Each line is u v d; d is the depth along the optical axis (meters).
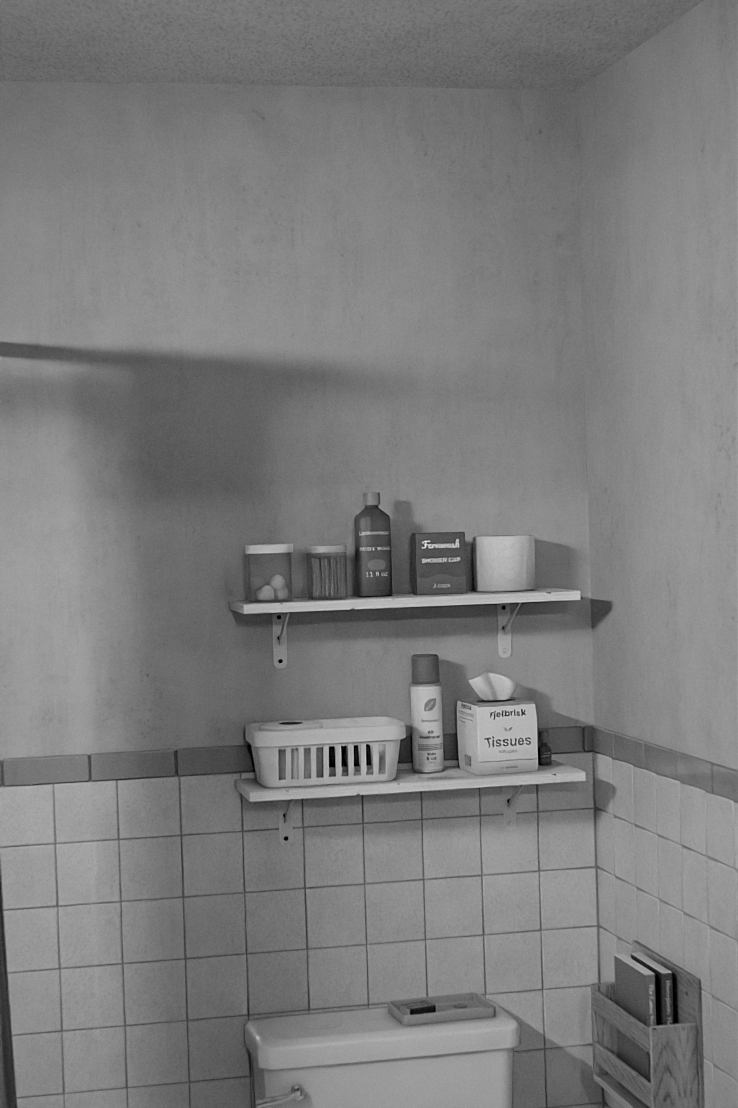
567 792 3.537
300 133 3.418
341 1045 3.234
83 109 3.337
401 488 3.466
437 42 3.134
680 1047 3.061
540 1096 3.534
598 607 3.504
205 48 3.126
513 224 3.504
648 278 3.196
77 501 3.344
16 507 3.322
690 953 3.108
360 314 3.446
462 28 3.048
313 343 3.428
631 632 3.336
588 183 3.477
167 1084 3.390
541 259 3.516
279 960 3.427
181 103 3.373
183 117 3.374
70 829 3.346
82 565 3.347
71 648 3.345
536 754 3.378
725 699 2.937
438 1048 3.270
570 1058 3.545
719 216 2.895
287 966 3.430
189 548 3.386
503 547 3.384
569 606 3.536
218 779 3.400
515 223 3.505
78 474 3.344
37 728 3.334
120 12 2.888
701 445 2.995
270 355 3.412
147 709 3.374
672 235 3.084
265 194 3.407
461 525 3.491
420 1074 3.272
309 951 3.438
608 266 3.387
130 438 3.362
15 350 3.318
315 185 3.425
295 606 3.245
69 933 3.348
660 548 3.185
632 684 3.341
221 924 3.404
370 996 3.463
